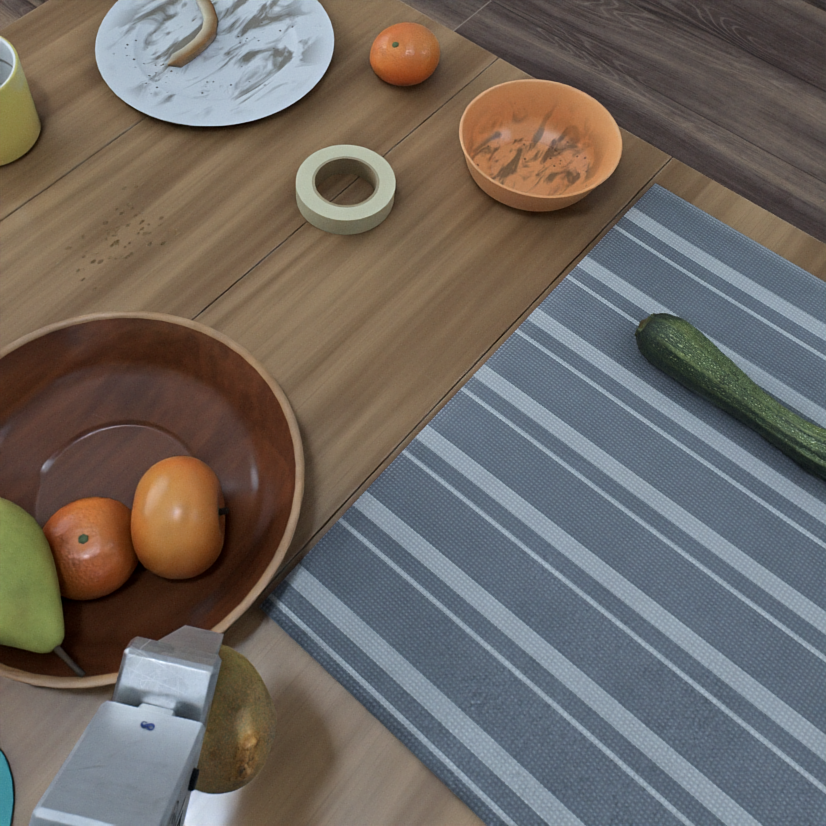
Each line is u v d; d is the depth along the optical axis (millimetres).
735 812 589
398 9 962
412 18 955
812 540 677
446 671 625
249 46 924
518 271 794
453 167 853
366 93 899
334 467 699
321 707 615
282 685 621
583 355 749
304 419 719
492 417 720
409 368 744
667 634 641
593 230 818
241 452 683
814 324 769
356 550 664
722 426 721
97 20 946
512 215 825
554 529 676
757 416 702
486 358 750
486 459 702
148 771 315
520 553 667
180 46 923
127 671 356
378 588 651
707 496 692
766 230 821
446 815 586
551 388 733
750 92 1862
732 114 1831
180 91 889
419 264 796
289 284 783
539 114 863
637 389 735
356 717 612
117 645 604
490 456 703
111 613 626
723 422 723
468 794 589
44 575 582
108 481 682
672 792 593
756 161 1769
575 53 1912
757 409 702
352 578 654
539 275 792
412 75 874
